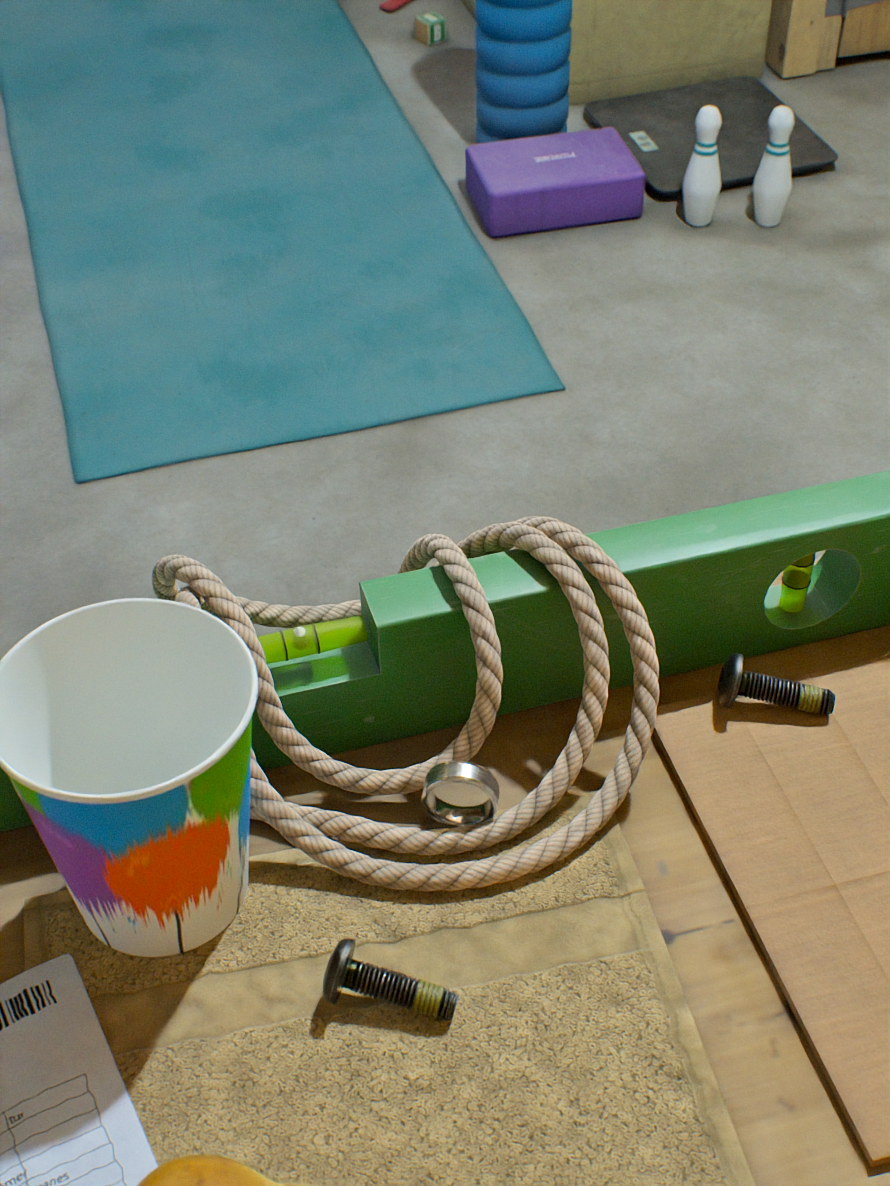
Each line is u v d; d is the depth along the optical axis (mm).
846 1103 457
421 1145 449
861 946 495
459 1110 457
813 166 2363
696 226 2280
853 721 563
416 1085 462
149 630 485
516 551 551
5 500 1853
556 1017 478
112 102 2573
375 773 536
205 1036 475
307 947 498
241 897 505
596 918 504
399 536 1799
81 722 496
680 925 507
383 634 527
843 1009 479
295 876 518
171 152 2449
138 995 486
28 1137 451
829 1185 444
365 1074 465
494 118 2354
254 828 537
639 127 2449
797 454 1898
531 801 526
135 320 2114
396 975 476
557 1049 470
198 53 2701
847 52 2618
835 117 2516
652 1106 457
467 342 2068
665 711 568
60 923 505
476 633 522
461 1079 464
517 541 546
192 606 519
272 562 1769
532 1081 463
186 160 2430
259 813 533
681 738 558
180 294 2159
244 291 2162
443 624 533
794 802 537
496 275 2184
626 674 578
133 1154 447
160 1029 477
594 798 527
